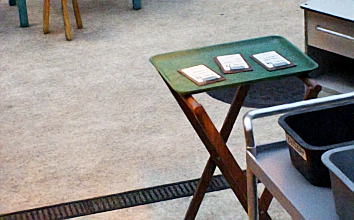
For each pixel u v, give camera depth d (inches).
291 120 94.80
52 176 168.55
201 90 116.64
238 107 134.84
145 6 245.73
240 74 121.22
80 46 223.44
